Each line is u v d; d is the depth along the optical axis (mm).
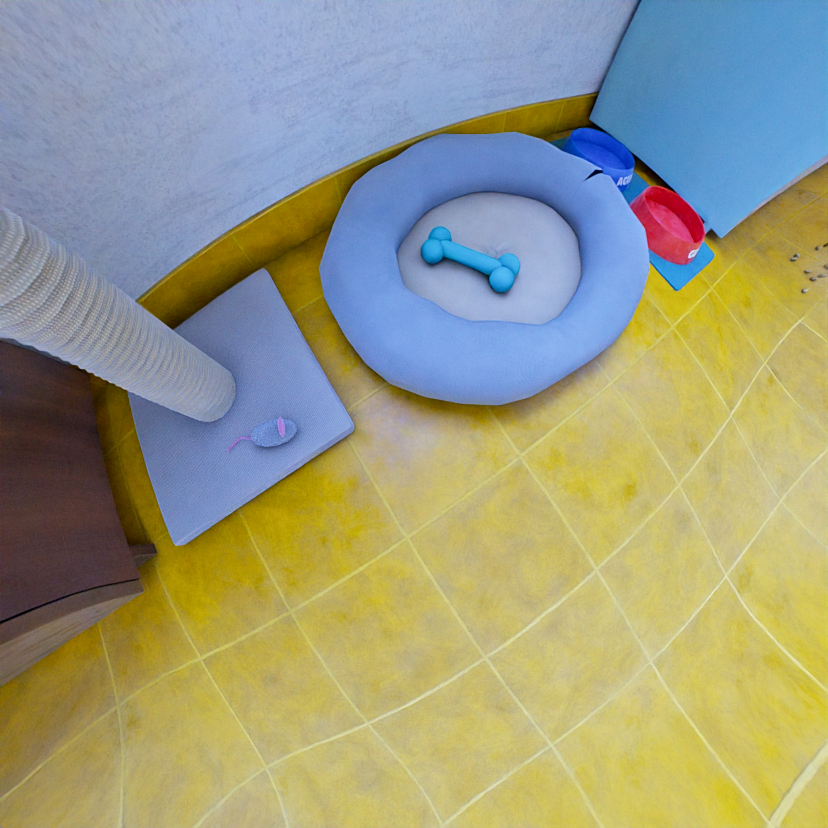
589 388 473
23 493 255
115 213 307
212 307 504
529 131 609
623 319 406
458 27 342
